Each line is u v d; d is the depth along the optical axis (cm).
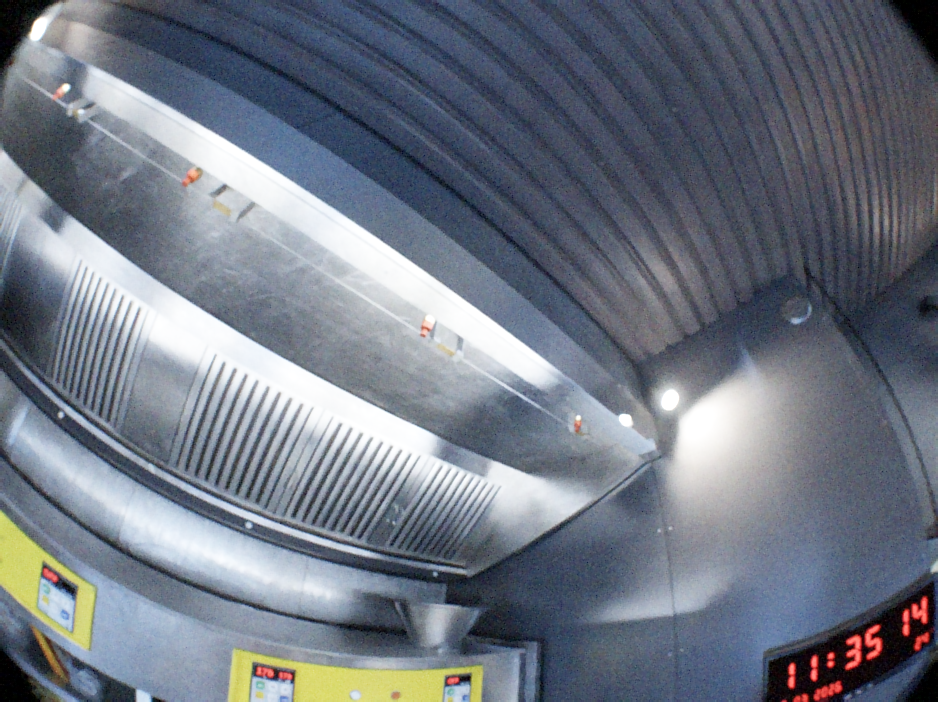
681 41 41.4
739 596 55.1
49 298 43.7
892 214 46.2
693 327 109.0
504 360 66.3
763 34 30.4
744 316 94.7
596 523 106.0
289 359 89.0
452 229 68.5
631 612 77.0
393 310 72.9
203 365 78.2
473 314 57.5
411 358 85.2
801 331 73.5
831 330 63.5
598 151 68.4
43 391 43.6
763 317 87.9
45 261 39.7
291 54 49.0
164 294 67.9
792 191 61.9
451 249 61.0
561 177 74.8
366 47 51.5
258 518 90.7
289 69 52.0
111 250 55.1
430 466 119.8
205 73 34.4
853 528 37.1
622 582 85.7
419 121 66.0
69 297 49.6
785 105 43.5
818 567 40.8
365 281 66.9
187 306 72.3
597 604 87.1
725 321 101.0
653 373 118.8
